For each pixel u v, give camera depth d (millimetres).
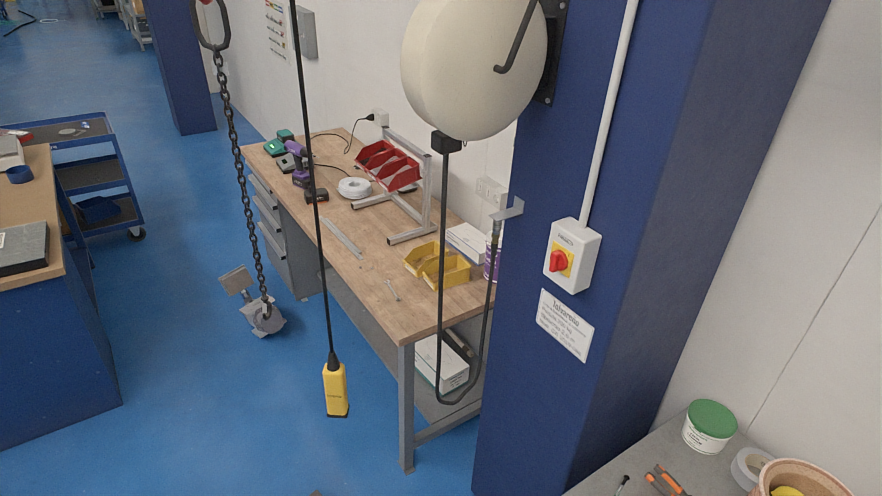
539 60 1146
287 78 4394
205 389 2790
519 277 1571
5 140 2919
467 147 2472
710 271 1475
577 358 1451
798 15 1051
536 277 1501
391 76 2889
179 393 2762
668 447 1548
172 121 5919
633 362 1493
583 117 1184
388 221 2559
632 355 1462
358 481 2386
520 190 1448
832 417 1403
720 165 1187
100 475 2365
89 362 2467
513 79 1131
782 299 1425
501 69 1063
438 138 1166
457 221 2582
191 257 3773
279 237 3201
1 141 2906
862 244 1228
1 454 2433
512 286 1616
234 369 2913
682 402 1823
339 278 3339
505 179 2299
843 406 1371
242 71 5576
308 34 3572
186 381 2830
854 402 1345
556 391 1581
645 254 1199
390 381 2882
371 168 2411
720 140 1129
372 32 2926
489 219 2492
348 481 2384
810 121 1245
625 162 1123
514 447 1904
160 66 5346
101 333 2790
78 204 3796
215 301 3383
